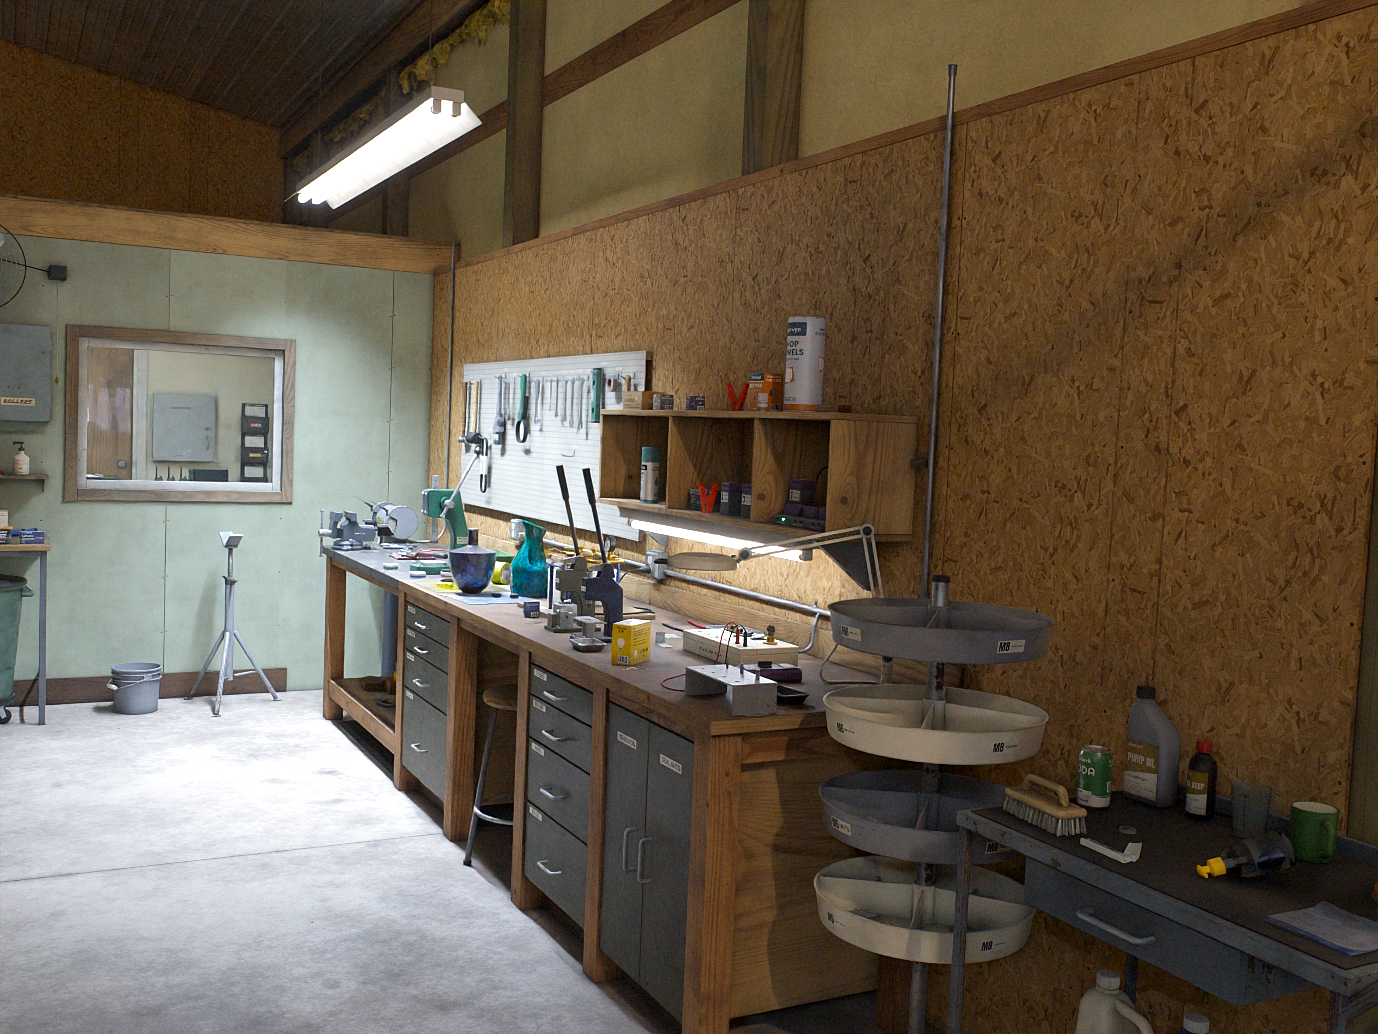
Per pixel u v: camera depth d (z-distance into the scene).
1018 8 3.496
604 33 5.902
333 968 3.758
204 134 11.509
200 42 9.753
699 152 5.090
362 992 3.609
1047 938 3.161
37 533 6.417
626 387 5.147
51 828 4.889
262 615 7.375
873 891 3.097
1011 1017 3.271
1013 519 3.277
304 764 5.931
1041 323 3.193
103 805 5.197
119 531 6.991
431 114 4.750
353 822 5.115
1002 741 2.809
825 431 3.957
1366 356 2.432
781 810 3.344
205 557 7.207
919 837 2.806
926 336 3.590
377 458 7.610
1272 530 2.610
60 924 3.992
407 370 7.653
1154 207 2.882
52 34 10.327
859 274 3.873
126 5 9.239
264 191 11.781
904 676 3.633
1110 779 2.627
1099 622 3.018
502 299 6.630
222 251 7.121
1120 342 2.967
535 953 3.924
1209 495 2.746
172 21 9.393
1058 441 3.139
